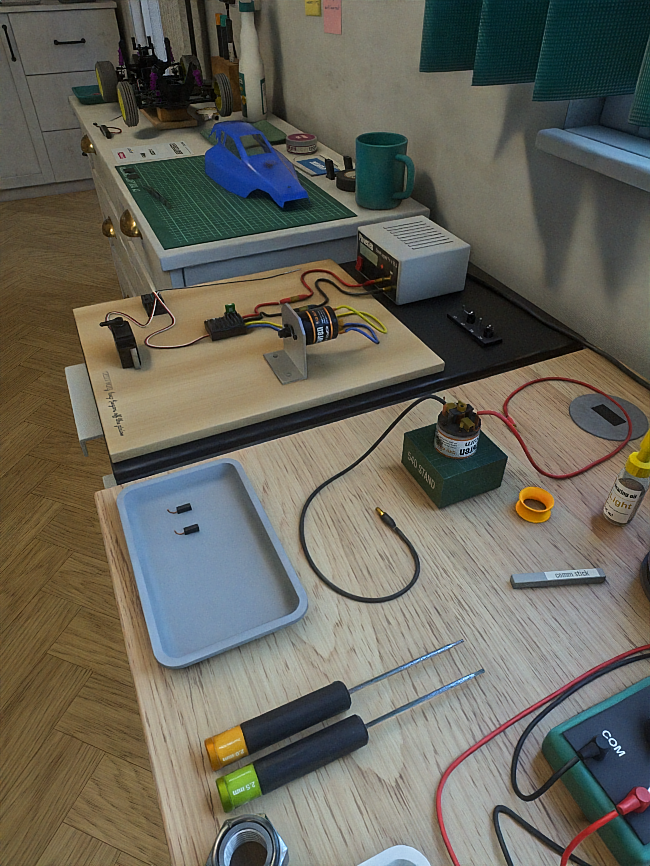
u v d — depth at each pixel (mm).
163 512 501
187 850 318
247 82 1309
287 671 395
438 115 887
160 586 444
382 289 766
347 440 574
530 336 720
